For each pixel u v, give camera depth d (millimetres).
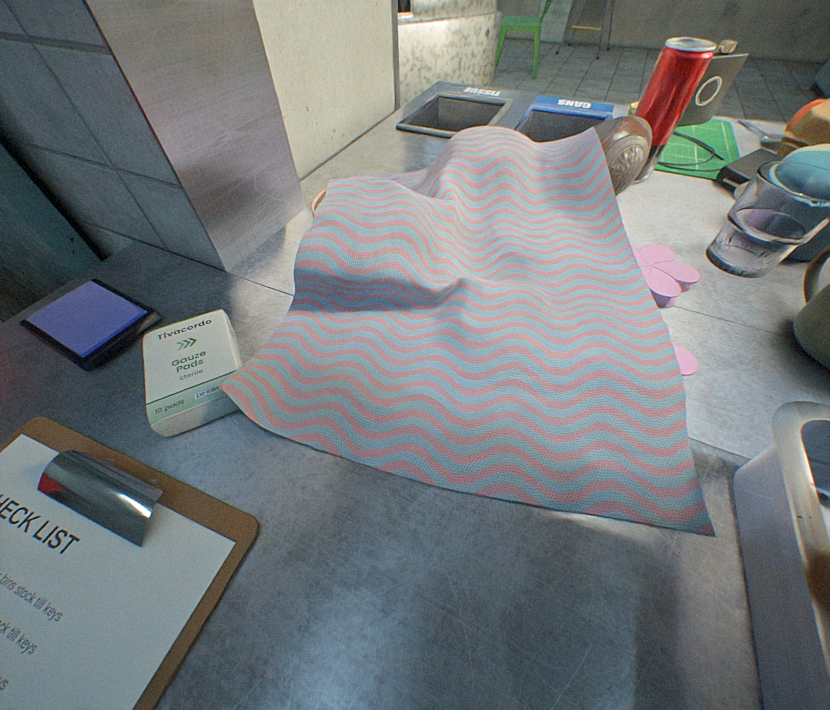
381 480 253
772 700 174
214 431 279
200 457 265
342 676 188
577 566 219
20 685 184
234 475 257
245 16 326
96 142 339
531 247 395
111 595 208
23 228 449
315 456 265
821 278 385
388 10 637
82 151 360
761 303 362
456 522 235
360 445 269
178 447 271
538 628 200
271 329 346
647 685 185
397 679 188
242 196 387
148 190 359
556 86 3694
